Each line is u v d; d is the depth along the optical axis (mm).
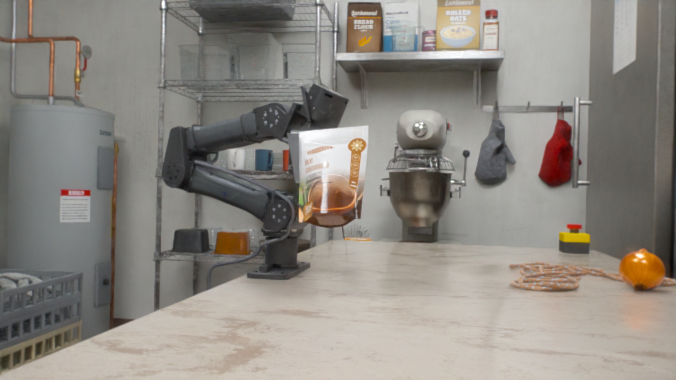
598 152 2057
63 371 488
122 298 3180
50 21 3192
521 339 634
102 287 2795
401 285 981
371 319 715
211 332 631
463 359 552
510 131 2843
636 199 1649
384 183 2945
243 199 1112
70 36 2950
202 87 2825
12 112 2686
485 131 2863
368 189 2958
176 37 3133
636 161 1656
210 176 1151
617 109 1847
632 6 1722
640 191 1617
